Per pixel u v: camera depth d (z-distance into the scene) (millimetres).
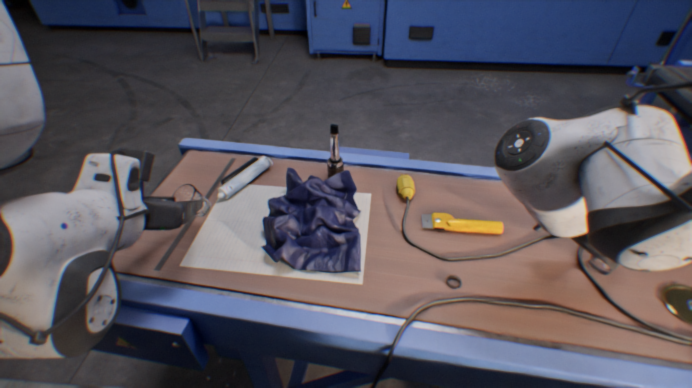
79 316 371
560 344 552
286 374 1278
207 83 3107
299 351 615
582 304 595
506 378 547
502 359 525
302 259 660
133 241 485
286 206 696
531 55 3086
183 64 3431
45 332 348
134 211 473
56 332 360
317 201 722
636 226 329
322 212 688
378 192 812
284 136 2458
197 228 732
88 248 399
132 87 3060
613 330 561
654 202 323
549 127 403
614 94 2887
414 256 674
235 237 713
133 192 476
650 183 338
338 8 3131
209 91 2990
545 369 514
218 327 611
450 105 2771
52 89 3044
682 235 315
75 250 381
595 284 620
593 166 389
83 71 3325
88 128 2559
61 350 368
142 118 2660
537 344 552
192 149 962
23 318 348
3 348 366
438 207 773
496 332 564
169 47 3783
